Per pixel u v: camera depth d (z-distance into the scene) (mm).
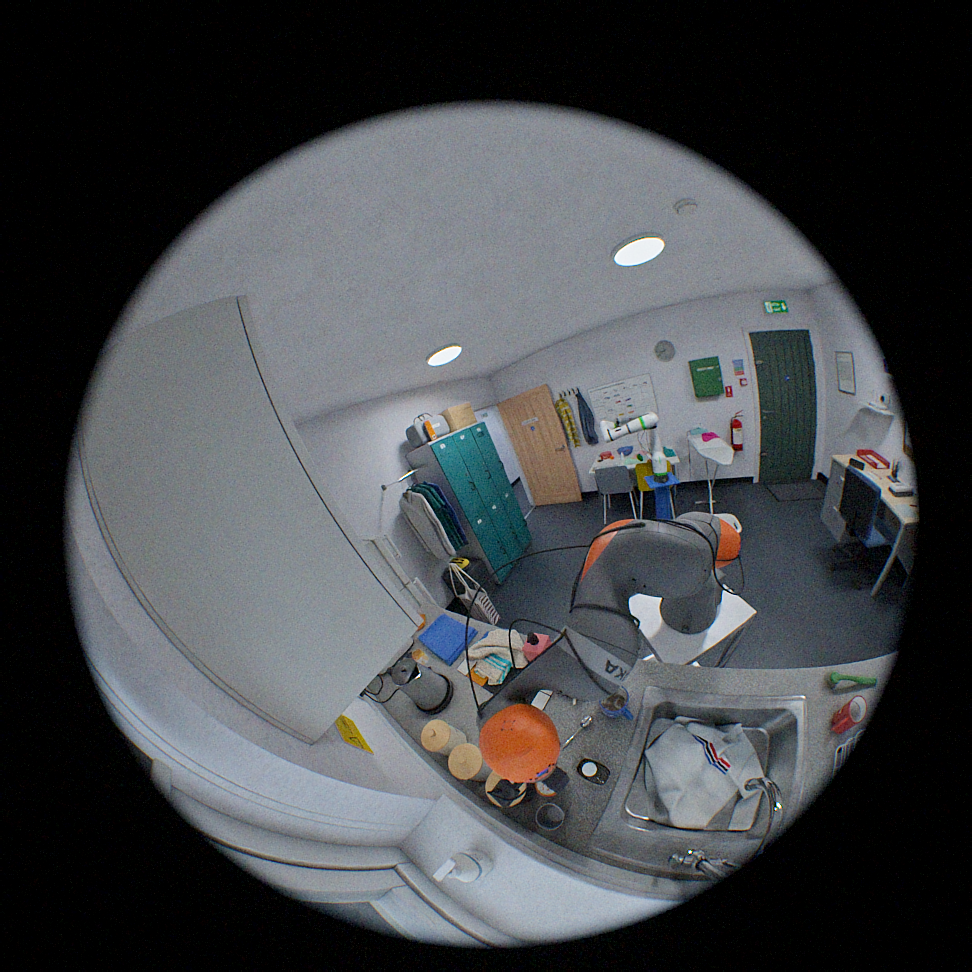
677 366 1932
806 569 890
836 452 870
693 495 2472
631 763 356
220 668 153
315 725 235
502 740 239
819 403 913
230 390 175
